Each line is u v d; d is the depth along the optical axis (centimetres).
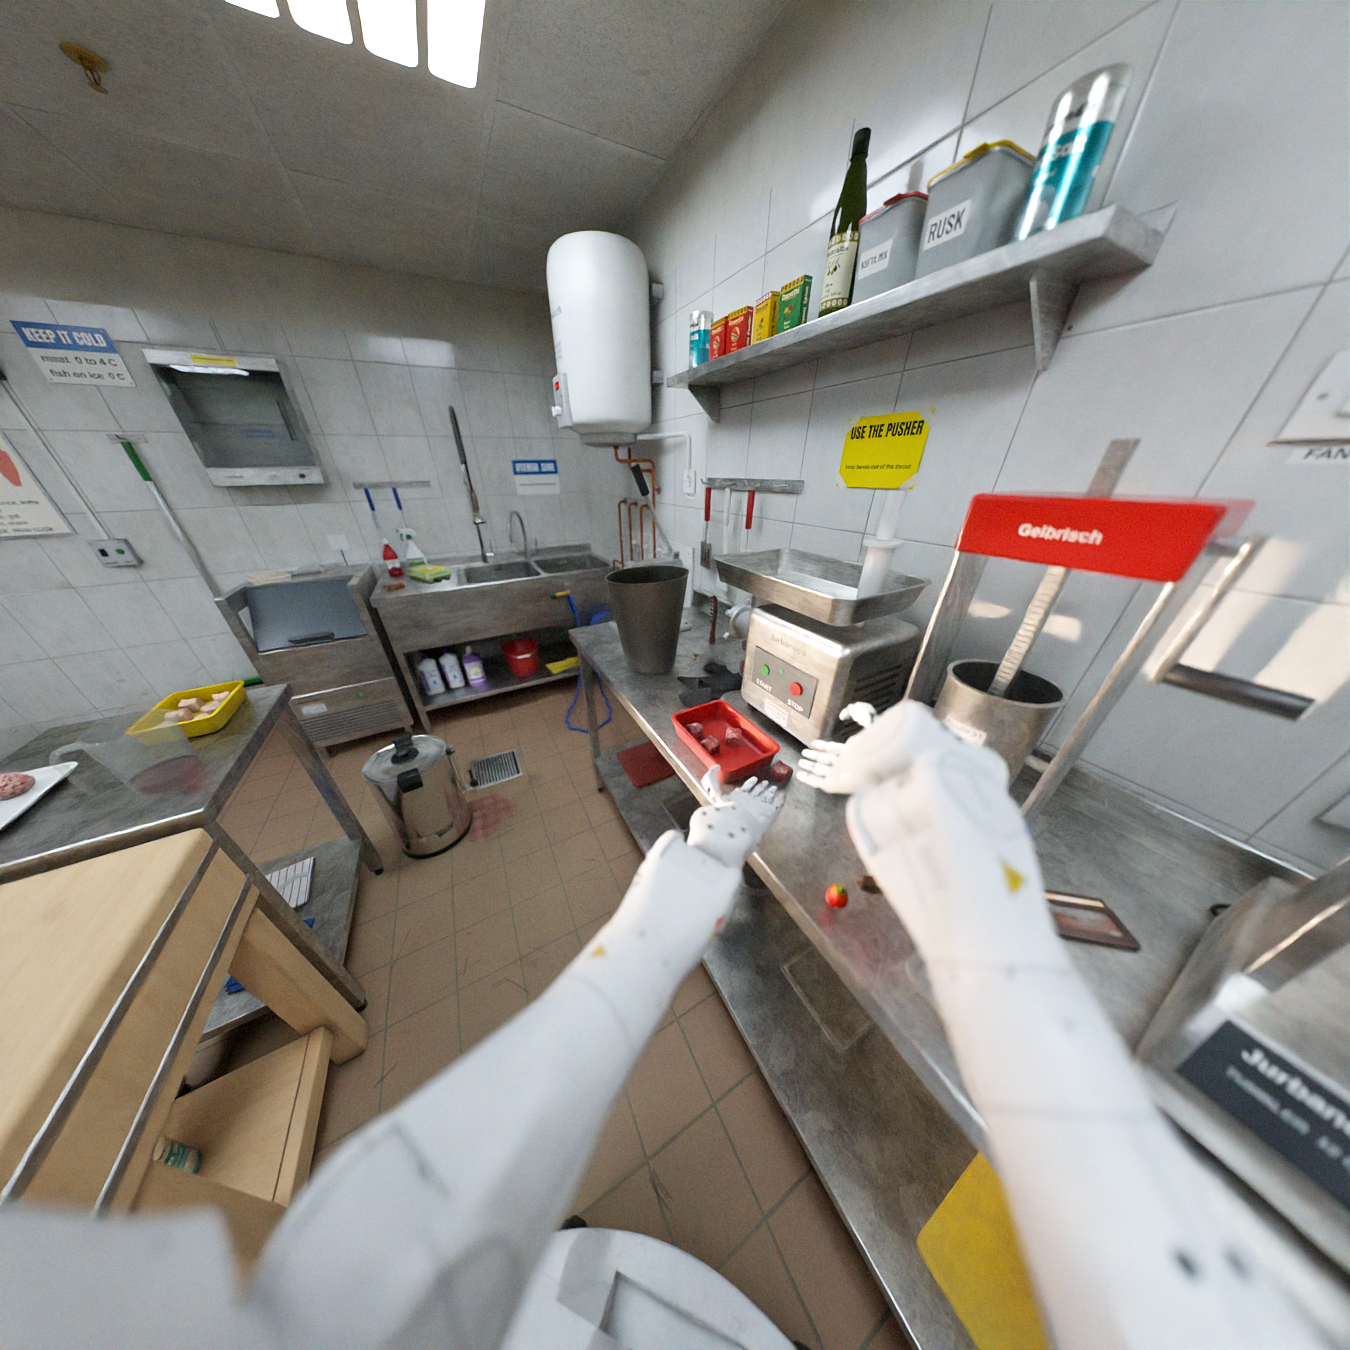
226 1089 88.5
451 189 137.2
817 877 60.8
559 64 95.2
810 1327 74.4
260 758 224.0
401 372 208.2
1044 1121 18.6
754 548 134.8
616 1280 62.9
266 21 84.4
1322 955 34.7
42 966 53.0
